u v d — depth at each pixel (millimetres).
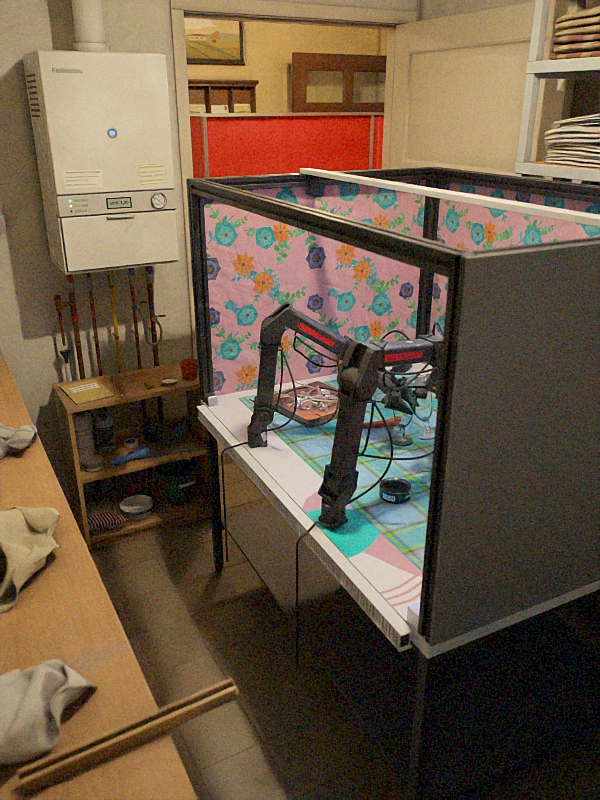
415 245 1137
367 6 2957
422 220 2590
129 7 2521
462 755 1675
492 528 1274
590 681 1889
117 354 2893
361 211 2460
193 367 2772
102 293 2841
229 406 2378
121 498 3047
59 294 2759
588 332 1200
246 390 2511
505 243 2282
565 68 2031
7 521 1341
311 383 2498
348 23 2987
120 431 2967
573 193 1962
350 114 5227
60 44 2457
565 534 1386
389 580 1506
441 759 1665
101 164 2356
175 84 2685
